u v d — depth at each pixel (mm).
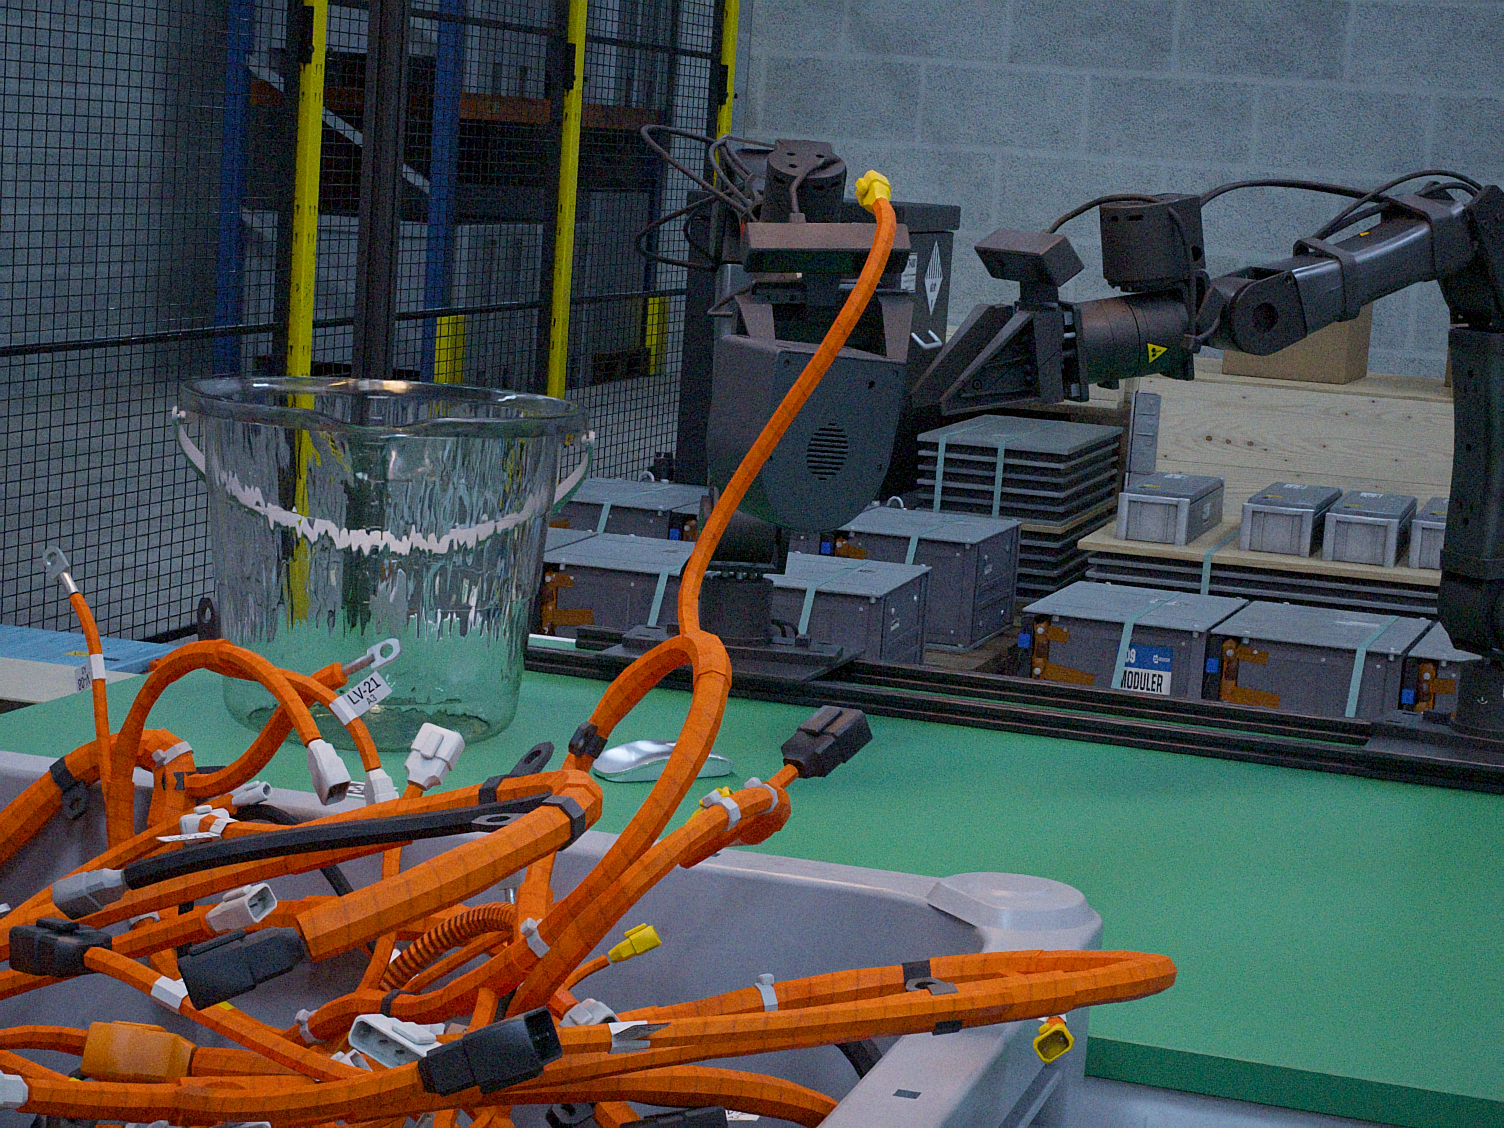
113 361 13301
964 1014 1127
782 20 9256
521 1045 934
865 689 2611
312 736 1563
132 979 1142
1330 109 8807
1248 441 7332
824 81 9239
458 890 1047
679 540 6946
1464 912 2040
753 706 2609
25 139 12413
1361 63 8767
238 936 1024
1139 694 2677
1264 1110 1681
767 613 2706
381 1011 1350
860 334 2334
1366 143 8788
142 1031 1257
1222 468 7358
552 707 2544
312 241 6571
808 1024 1090
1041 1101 1483
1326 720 2623
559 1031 1067
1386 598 6391
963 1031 1352
